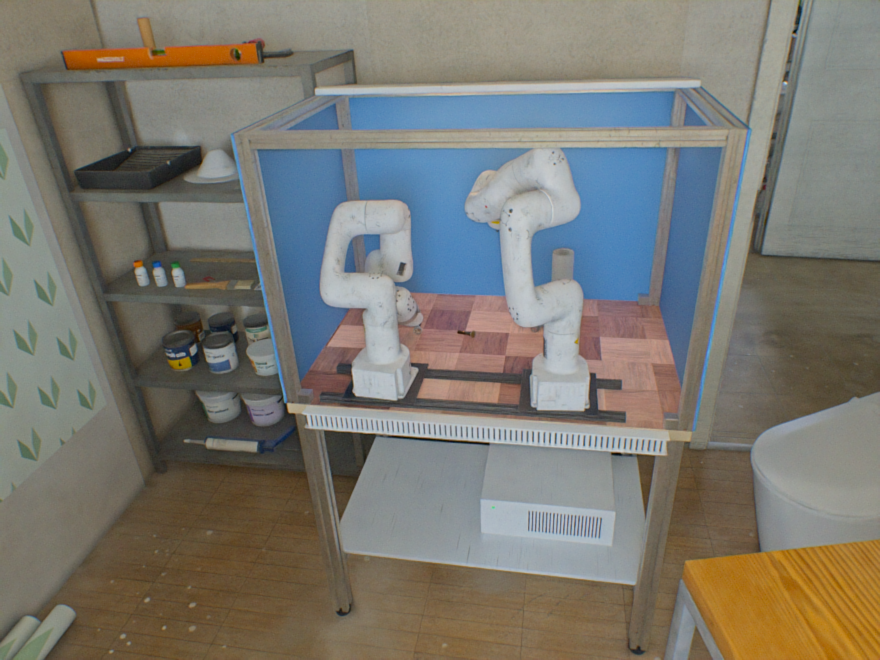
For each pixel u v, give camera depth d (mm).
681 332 1542
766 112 1891
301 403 1533
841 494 1637
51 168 1957
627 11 1774
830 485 1661
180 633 1900
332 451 2456
